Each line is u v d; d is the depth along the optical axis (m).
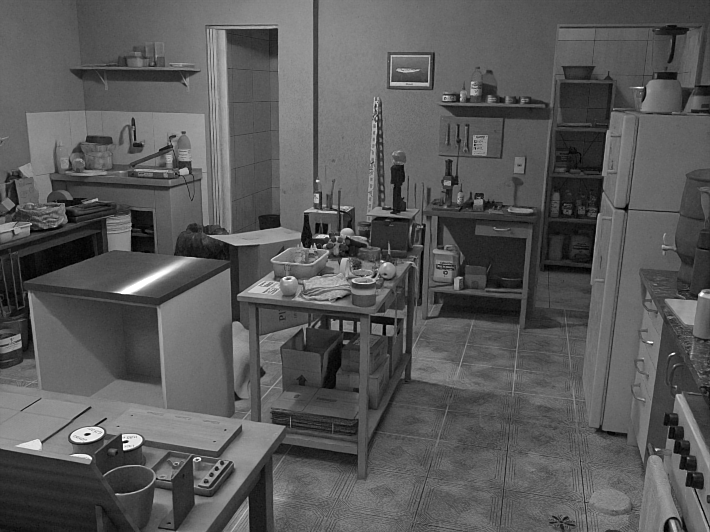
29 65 4.977
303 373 3.258
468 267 4.890
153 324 3.207
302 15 4.972
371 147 5.101
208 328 2.869
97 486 1.079
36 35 5.021
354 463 3.064
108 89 5.524
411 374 4.026
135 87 5.458
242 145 6.440
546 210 6.212
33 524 1.271
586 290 5.775
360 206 5.338
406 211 3.659
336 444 2.929
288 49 5.060
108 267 2.868
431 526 2.632
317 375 3.238
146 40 5.335
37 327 2.711
